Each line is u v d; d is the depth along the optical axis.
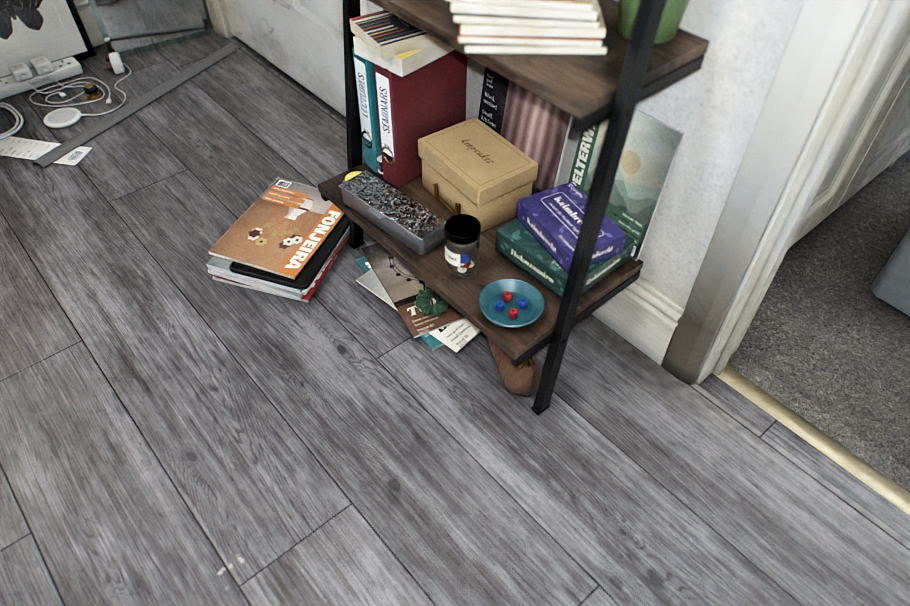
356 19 1.081
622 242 1.025
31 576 0.951
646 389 1.182
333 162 1.627
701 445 1.107
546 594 0.942
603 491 1.049
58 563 0.964
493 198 1.110
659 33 0.811
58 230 1.449
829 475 1.072
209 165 1.613
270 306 1.306
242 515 1.016
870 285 1.363
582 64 0.789
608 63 0.792
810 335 1.271
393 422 1.130
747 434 1.122
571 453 1.094
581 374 1.202
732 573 0.965
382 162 1.232
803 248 1.436
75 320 1.276
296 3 1.656
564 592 0.944
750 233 0.935
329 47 1.624
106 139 1.682
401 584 0.949
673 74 0.817
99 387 1.172
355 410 1.145
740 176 0.900
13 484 1.046
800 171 0.857
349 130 1.231
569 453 1.094
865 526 1.015
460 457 1.087
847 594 0.946
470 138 1.176
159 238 1.435
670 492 1.050
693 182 0.985
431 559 0.974
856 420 1.143
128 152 1.646
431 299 1.302
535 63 0.790
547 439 1.111
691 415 1.146
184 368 1.202
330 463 1.077
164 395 1.162
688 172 0.983
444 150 1.150
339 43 1.578
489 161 1.130
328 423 1.127
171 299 1.315
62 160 1.618
